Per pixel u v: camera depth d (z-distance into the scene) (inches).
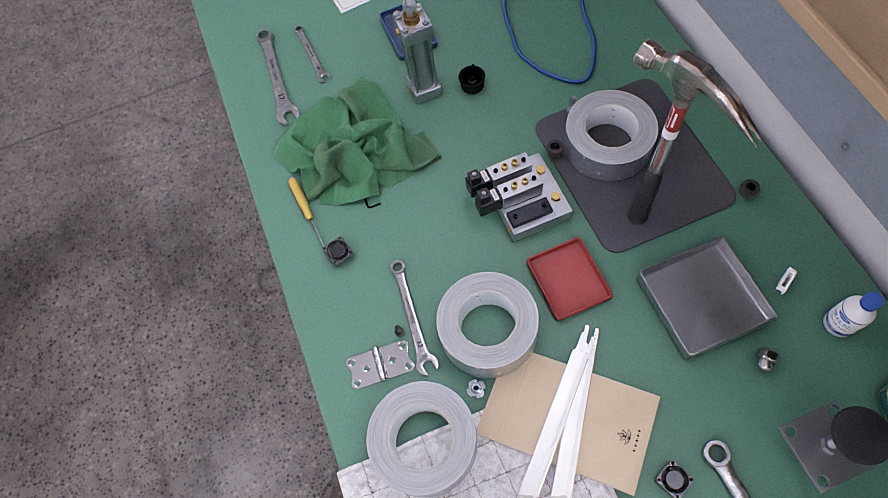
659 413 31.34
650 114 36.50
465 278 33.23
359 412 32.56
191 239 75.10
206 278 72.73
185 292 72.19
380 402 30.61
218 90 84.56
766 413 30.94
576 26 42.36
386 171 38.63
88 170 80.66
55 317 72.17
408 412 31.20
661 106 38.96
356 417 32.46
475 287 32.93
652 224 35.63
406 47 35.95
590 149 35.81
